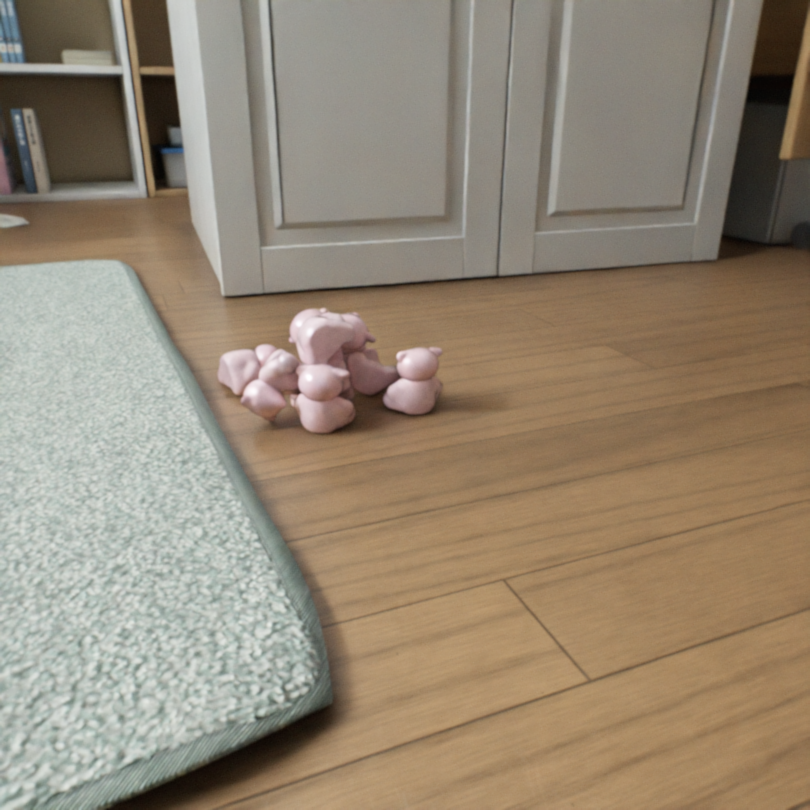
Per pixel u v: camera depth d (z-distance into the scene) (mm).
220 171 840
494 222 978
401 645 325
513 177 962
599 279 1004
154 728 268
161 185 1953
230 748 258
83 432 515
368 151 887
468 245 978
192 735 263
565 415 566
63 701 283
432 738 278
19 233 1328
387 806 251
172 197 1840
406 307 863
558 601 355
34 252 1164
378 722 285
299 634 320
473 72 894
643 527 417
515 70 910
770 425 550
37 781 250
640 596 359
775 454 505
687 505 440
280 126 843
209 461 474
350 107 861
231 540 389
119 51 1733
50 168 1970
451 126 916
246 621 327
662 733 281
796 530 415
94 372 627
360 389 593
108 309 815
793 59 1113
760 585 368
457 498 446
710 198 1079
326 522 420
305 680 294
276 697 282
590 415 566
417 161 912
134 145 1777
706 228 1097
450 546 398
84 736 267
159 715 274
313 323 536
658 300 898
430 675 309
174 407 553
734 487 461
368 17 831
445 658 318
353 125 870
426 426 546
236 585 352
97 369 634
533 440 524
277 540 390
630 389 618
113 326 754
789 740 279
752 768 267
